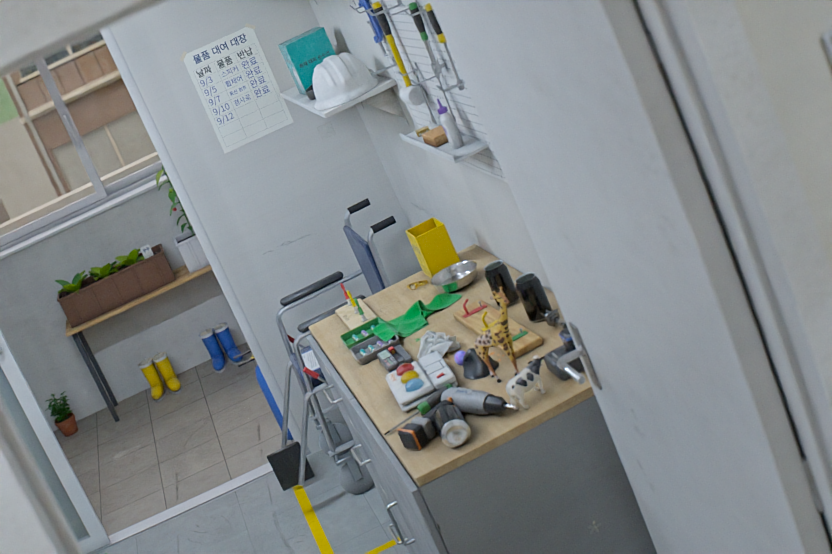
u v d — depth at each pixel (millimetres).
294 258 4943
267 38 4909
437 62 3212
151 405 6424
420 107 3729
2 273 6640
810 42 1412
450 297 3539
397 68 3798
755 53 1406
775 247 1412
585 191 1940
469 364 2965
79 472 5908
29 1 1325
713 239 1539
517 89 2080
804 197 1409
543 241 2368
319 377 4378
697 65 1424
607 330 2168
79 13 1329
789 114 1412
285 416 4806
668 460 2111
